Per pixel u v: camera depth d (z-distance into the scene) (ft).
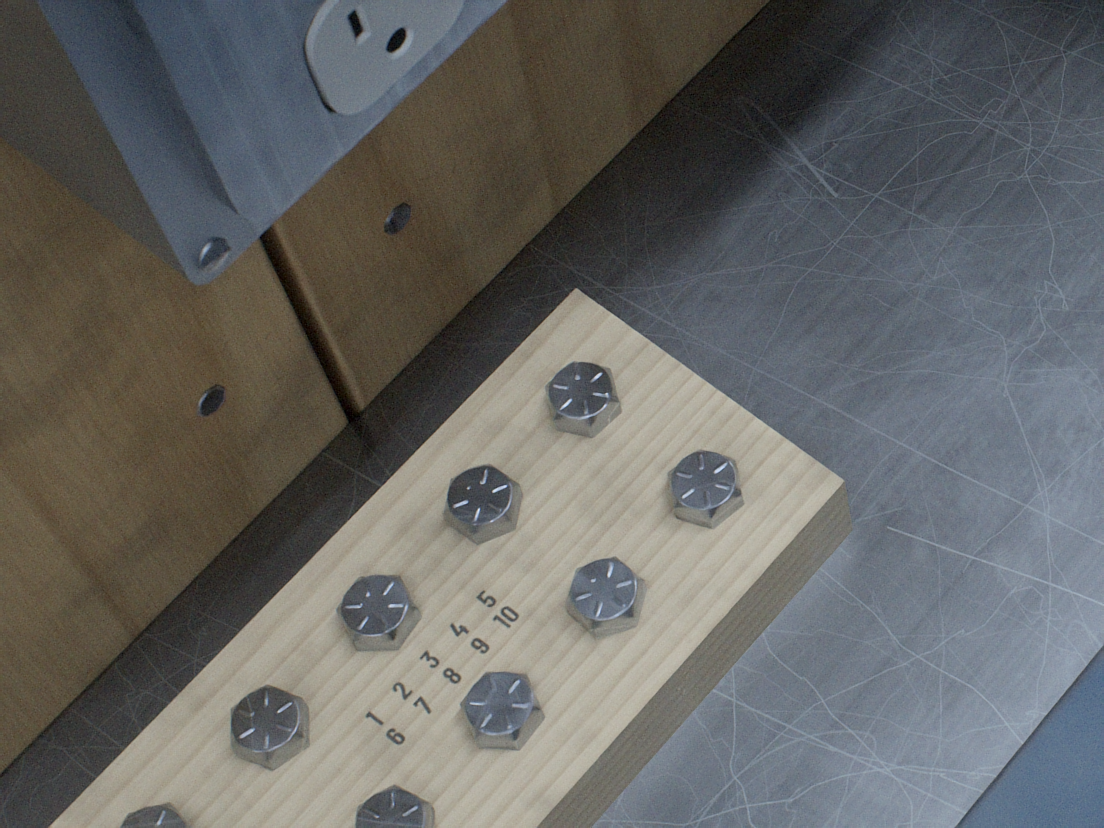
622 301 2.241
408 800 1.923
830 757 2.053
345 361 2.138
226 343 1.988
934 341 2.222
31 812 2.035
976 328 2.227
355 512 2.151
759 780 2.044
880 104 2.332
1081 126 2.320
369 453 2.176
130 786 1.954
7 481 1.862
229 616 2.109
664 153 2.309
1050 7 2.379
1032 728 2.063
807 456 2.077
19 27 1.414
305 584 2.028
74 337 1.835
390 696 1.986
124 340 1.884
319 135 1.577
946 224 2.274
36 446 1.867
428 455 2.078
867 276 2.251
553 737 1.970
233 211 1.586
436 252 2.160
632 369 2.113
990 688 2.078
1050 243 2.265
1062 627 2.102
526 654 2.001
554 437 2.085
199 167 1.535
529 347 2.123
